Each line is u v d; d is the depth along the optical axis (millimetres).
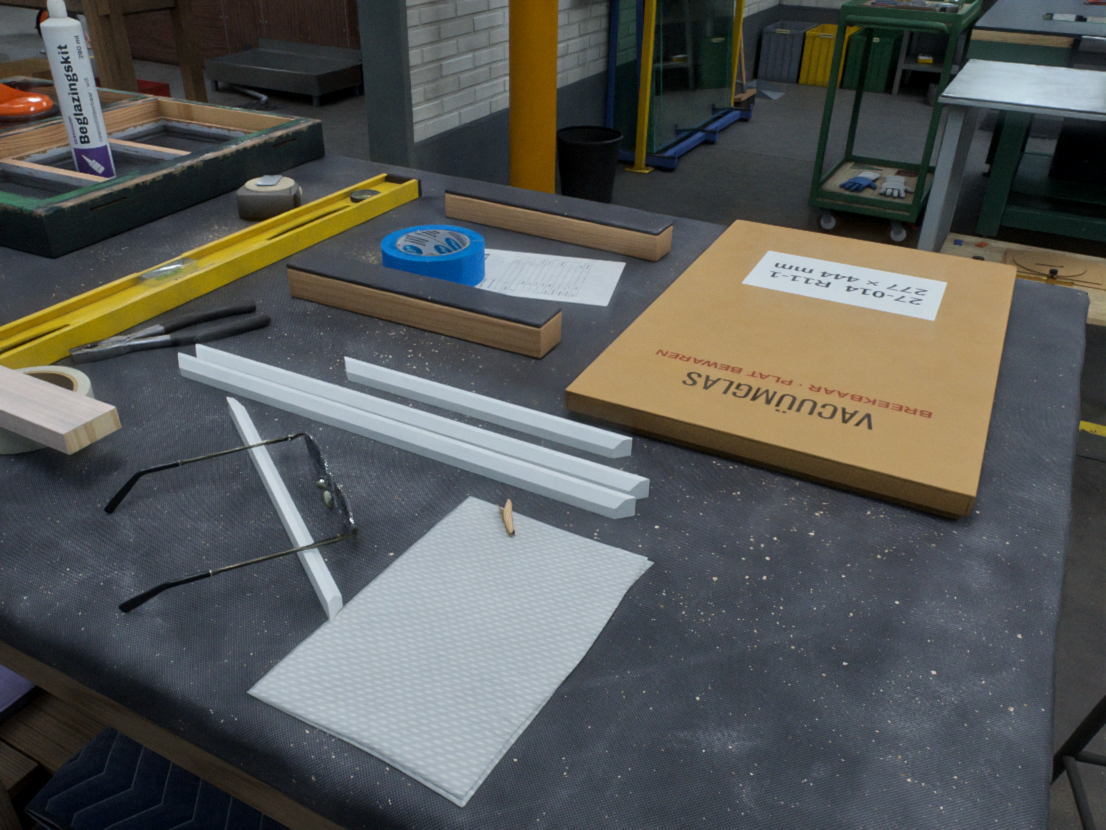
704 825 446
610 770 472
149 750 1150
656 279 1030
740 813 452
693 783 466
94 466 699
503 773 469
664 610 573
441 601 574
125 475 689
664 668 532
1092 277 2709
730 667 534
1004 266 1007
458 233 1034
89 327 862
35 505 656
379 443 733
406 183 1239
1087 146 3805
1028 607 584
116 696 551
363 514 653
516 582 590
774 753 482
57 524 637
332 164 1401
